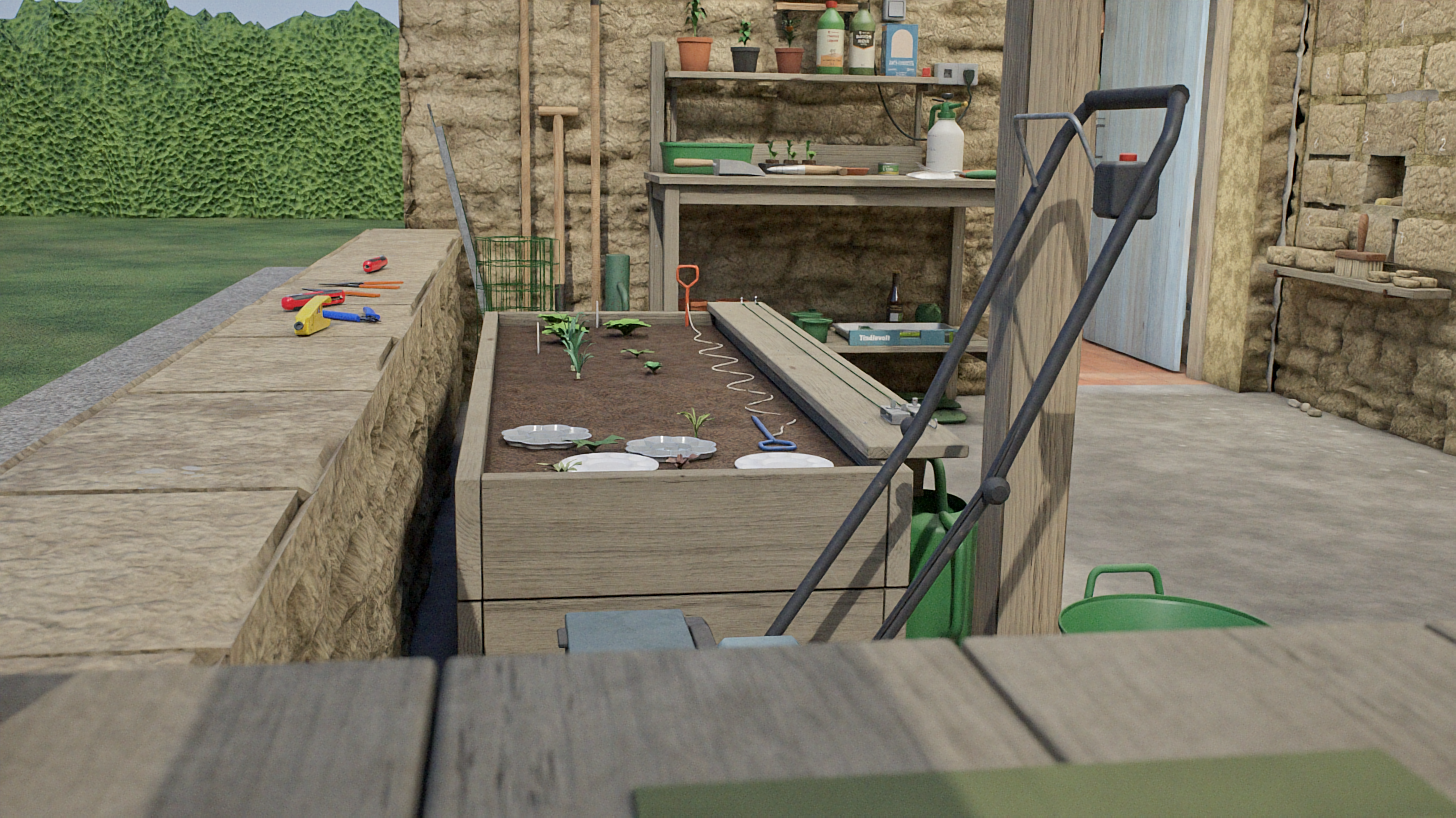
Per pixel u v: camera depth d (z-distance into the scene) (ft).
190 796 0.971
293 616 3.939
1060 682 1.203
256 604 3.165
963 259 16.367
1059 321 7.058
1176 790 0.998
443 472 11.713
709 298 15.926
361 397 5.574
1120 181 5.470
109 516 3.818
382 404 6.069
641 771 1.021
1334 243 15.322
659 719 1.112
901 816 0.952
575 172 15.472
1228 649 1.289
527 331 13.003
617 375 10.710
